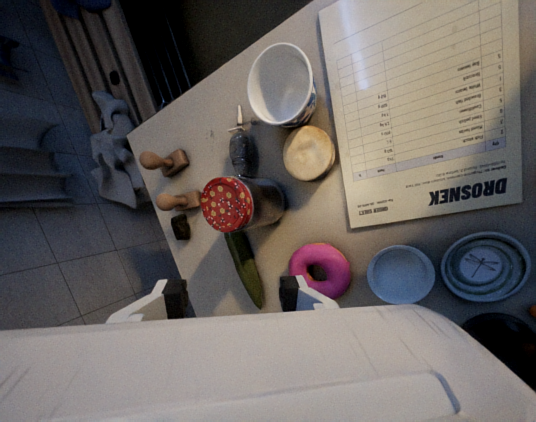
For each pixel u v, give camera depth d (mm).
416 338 100
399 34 300
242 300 499
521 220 306
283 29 352
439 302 364
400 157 331
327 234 401
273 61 315
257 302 459
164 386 72
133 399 68
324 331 99
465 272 335
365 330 102
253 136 407
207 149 444
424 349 95
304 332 97
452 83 293
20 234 762
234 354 85
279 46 292
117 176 964
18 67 855
